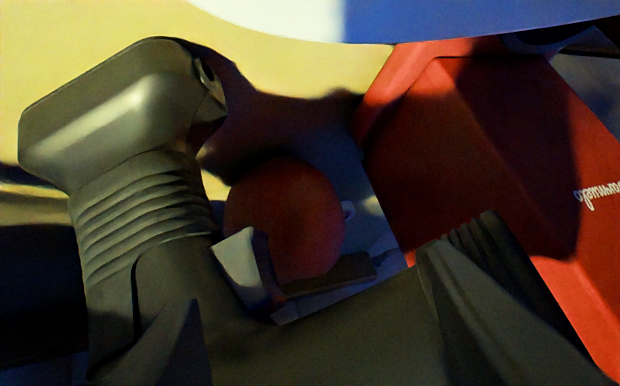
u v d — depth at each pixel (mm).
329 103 334
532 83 314
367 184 443
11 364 361
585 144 285
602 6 104
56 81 238
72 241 336
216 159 331
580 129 295
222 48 263
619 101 2110
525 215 237
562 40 304
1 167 264
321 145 368
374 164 337
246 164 349
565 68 2127
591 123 304
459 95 278
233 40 262
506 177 247
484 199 258
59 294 379
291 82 304
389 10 108
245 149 336
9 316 374
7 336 370
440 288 51
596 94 2064
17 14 207
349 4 106
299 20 102
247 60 276
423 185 296
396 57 304
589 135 294
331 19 104
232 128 314
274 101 311
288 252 298
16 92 234
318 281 508
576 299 213
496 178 252
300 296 491
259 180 322
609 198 257
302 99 320
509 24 109
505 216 246
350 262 540
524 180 243
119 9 223
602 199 254
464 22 110
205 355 56
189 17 241
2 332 370
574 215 237
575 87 2028
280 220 302
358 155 400
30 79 232
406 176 309
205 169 335
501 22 109
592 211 244
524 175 246
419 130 302
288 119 330
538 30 309
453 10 111
